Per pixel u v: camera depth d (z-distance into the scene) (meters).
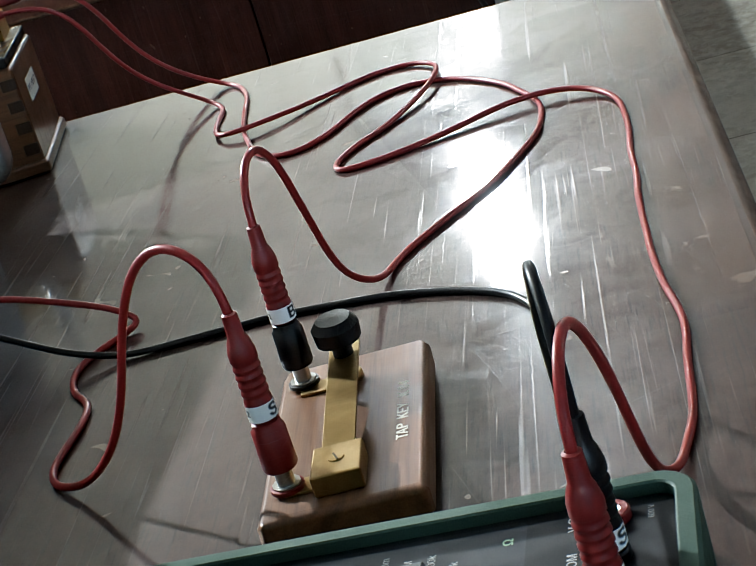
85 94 1.996
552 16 1.125
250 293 0.805
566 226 0.766
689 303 0.654
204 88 1.224
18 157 1.127
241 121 1.107
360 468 0.559
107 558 0.599
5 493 0.675
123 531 0.615
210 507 0.612
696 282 0.670
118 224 0.972
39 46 1.977
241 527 0.591
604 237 0.741
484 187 0.839
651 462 0.492
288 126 1.062
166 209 0.972
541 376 0.632
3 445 0.721
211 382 0.719
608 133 0.869
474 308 0.710
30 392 0.769
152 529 0.609
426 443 0.583
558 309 0.684
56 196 1.068
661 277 0.676
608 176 0.811
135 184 1.040
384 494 0.555
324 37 1.953
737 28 4.170
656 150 0.825
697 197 0.753
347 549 0.478
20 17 1.906
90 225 0.987
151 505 0.627
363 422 0.607
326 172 0.949
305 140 1.021
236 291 0.813
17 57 1.143
